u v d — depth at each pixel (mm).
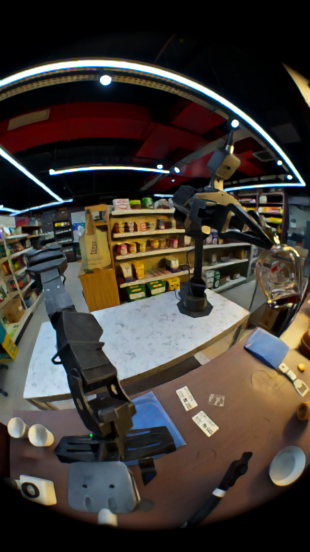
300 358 253
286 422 114
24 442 88
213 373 311
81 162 3252
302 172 1592
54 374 374
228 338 1424
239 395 232
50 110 662
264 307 1594
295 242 4808
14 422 114
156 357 478
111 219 1675
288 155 1105
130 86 795
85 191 5134
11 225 1831
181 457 125
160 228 1688
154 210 1486
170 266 1979
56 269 259
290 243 4848
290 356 277
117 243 1818
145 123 1263
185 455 128
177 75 307
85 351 134
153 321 682
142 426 191
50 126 845
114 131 1387
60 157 2561
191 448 140
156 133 1542
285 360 273
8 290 1669
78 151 2560
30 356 1157
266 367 279
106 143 2382
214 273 2316
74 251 5518
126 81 407
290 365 250
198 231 490
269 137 795
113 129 1330
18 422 123
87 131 1238
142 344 544
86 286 1442
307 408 96
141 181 5274
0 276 1389
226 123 1543
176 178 4126
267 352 313
